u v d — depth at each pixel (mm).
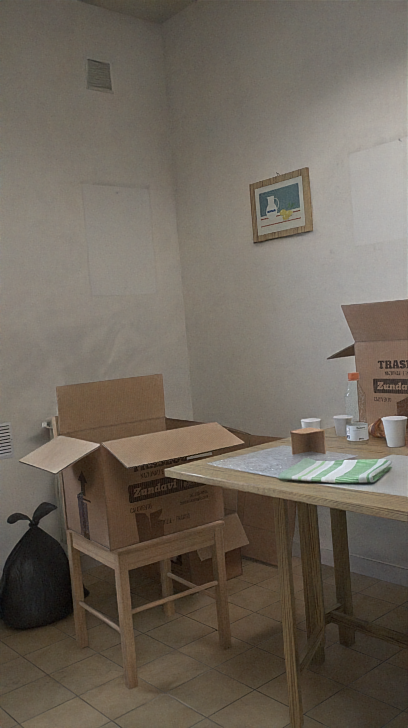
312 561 2144
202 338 3639
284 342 3189
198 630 2543
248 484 1652
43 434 3172
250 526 3274
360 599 2703
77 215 3307
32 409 3137
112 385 2514
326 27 2838
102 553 2246
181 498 2284
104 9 3424
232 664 2267
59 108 3250
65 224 3263
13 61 3100
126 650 2151
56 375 3220
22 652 2479
